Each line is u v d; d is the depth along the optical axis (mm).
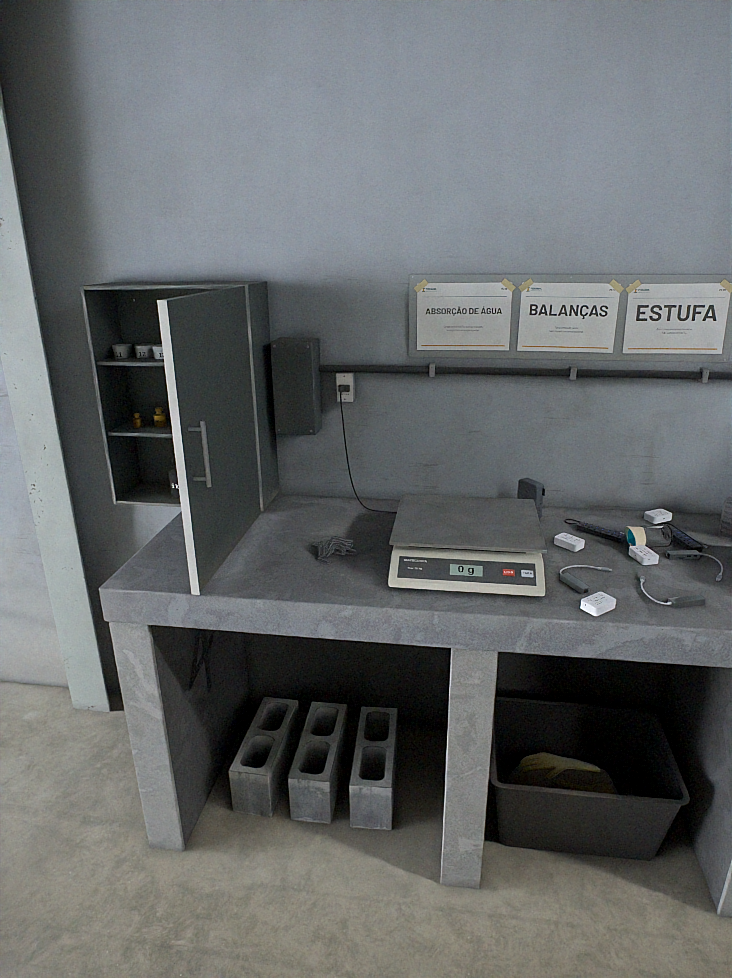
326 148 1961
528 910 1885
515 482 2243
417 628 1634
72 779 2373
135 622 1758
